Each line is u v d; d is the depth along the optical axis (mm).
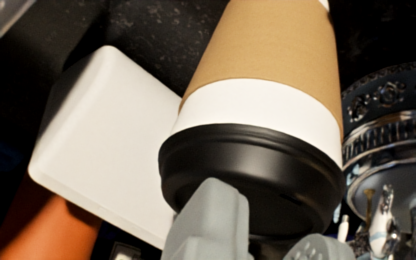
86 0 240
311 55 161
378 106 225
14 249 308
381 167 218
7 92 337
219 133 138
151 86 254
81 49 275
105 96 233
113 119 237
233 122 139
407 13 200
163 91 261
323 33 175
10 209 336
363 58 230
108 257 511
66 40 271
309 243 124
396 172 217
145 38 255
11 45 287
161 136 252
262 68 151
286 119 140
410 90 217
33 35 274
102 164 243
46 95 327
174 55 261
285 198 135
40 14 257
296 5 176
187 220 112
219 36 176
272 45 159
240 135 135
